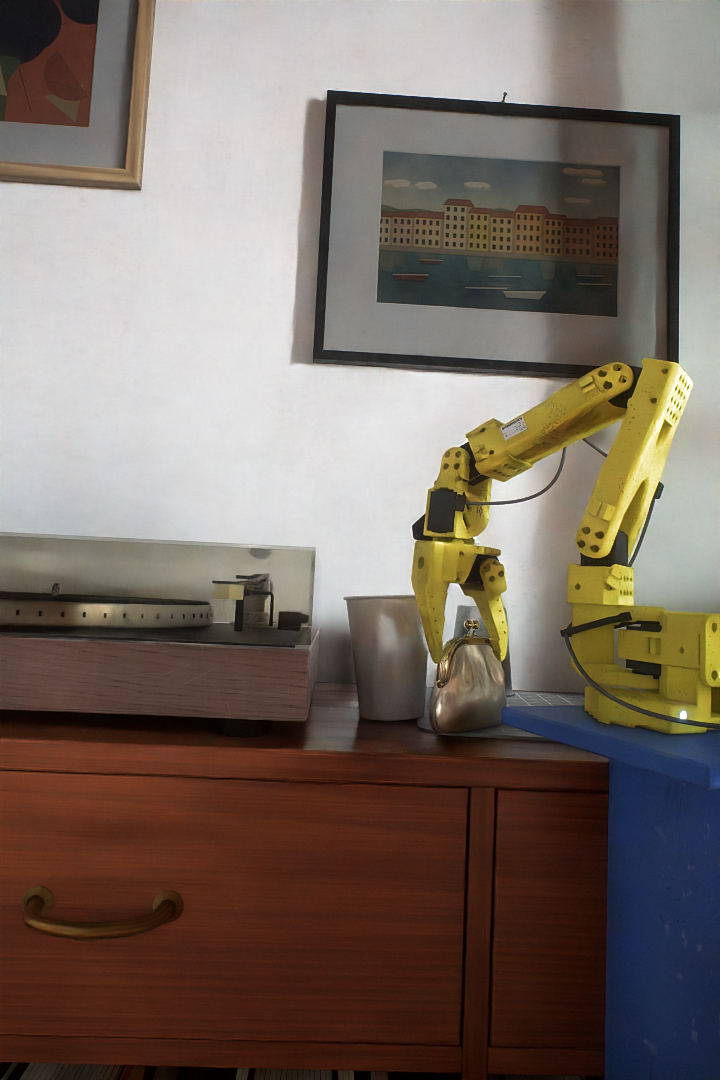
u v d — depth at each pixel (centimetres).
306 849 49.0
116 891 48.3
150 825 48.8
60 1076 52.6
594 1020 48.8
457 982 48.6
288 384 97.7
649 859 40.2
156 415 96.6
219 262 98.9
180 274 98.5
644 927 40.1
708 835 38.6
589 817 49.9
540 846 49.6
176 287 98.3
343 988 48.3
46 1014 47.4
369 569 95.9
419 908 49.0
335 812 49.3
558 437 52.8
